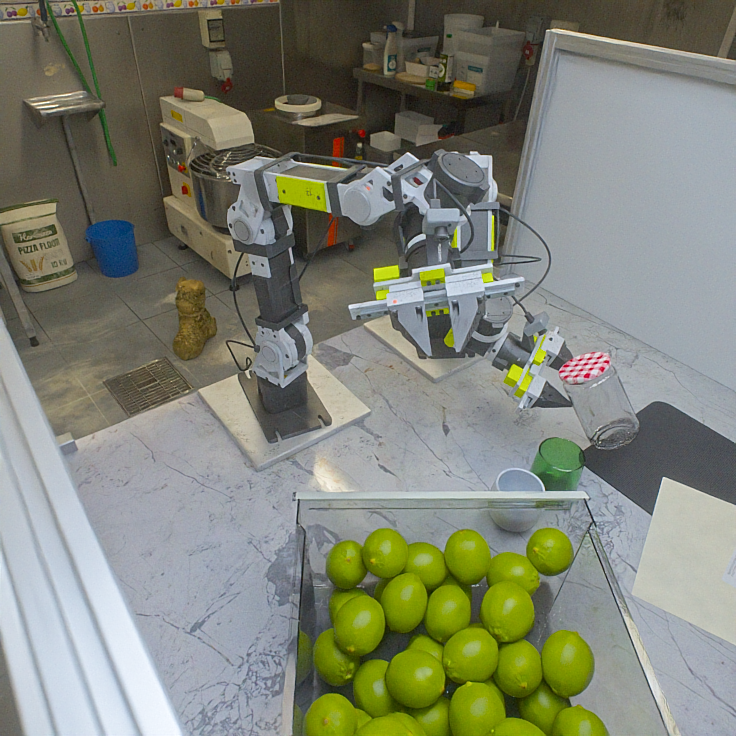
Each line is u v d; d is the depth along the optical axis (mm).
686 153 1126
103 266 3187
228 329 2861
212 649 758
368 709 664
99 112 3014
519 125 2958
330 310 3029
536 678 652
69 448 1016
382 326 1344
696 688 738
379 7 3835
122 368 2594
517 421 1123
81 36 2816
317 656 703
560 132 1331
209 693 716
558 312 1444
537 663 660
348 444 1061
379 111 4268
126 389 2489
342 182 756
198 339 2648
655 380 1238
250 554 872
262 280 922
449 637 703
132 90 3087
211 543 886
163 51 3093
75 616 190
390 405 1149
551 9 3264
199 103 2998
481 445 1069
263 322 970
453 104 3374
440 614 702
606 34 3089
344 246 3621
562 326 1394
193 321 2647
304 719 597
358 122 3063
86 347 2709
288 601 815
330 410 1110
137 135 3217
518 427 1110
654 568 874
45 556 208
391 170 756
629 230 1279
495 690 666
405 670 641
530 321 936
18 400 263
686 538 915
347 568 734
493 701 616
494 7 3523
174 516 923
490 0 3526
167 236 3638
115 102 3060
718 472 1029
